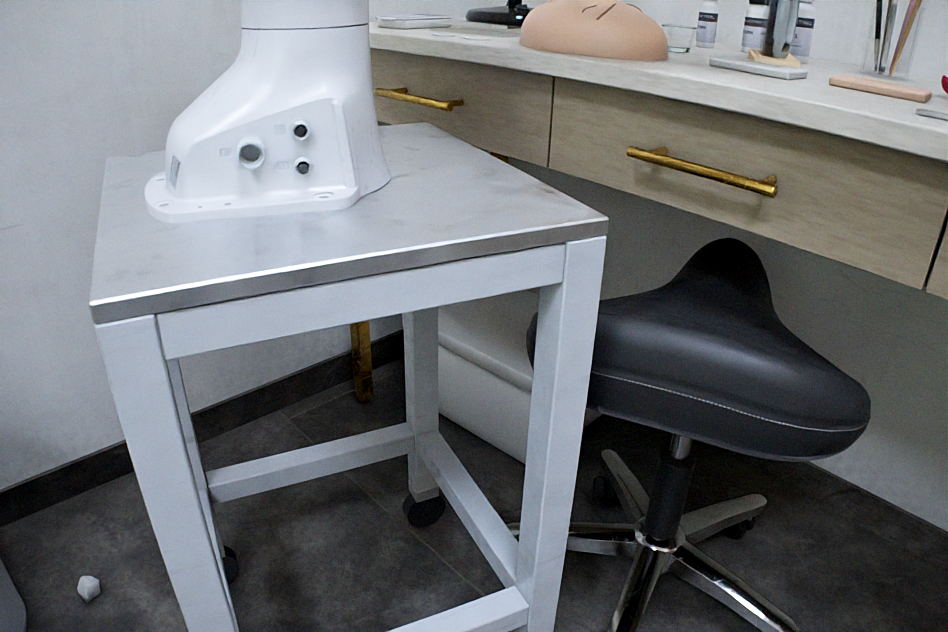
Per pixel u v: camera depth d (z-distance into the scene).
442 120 0.973
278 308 0.454
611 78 0.703
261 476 0.929
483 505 0.887
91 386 1.108
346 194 0.551
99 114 0.964
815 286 1.080
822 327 1.091
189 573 0.513
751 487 1.220
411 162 0.677
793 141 0.608
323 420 1.381
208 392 1.282
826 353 1.099
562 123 0.812
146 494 0.465
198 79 1.053
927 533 1.029
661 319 0.699
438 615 0.728
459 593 1.002
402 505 1.112
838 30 0.925
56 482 1.106
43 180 0.941
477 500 0.896
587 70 0.722
